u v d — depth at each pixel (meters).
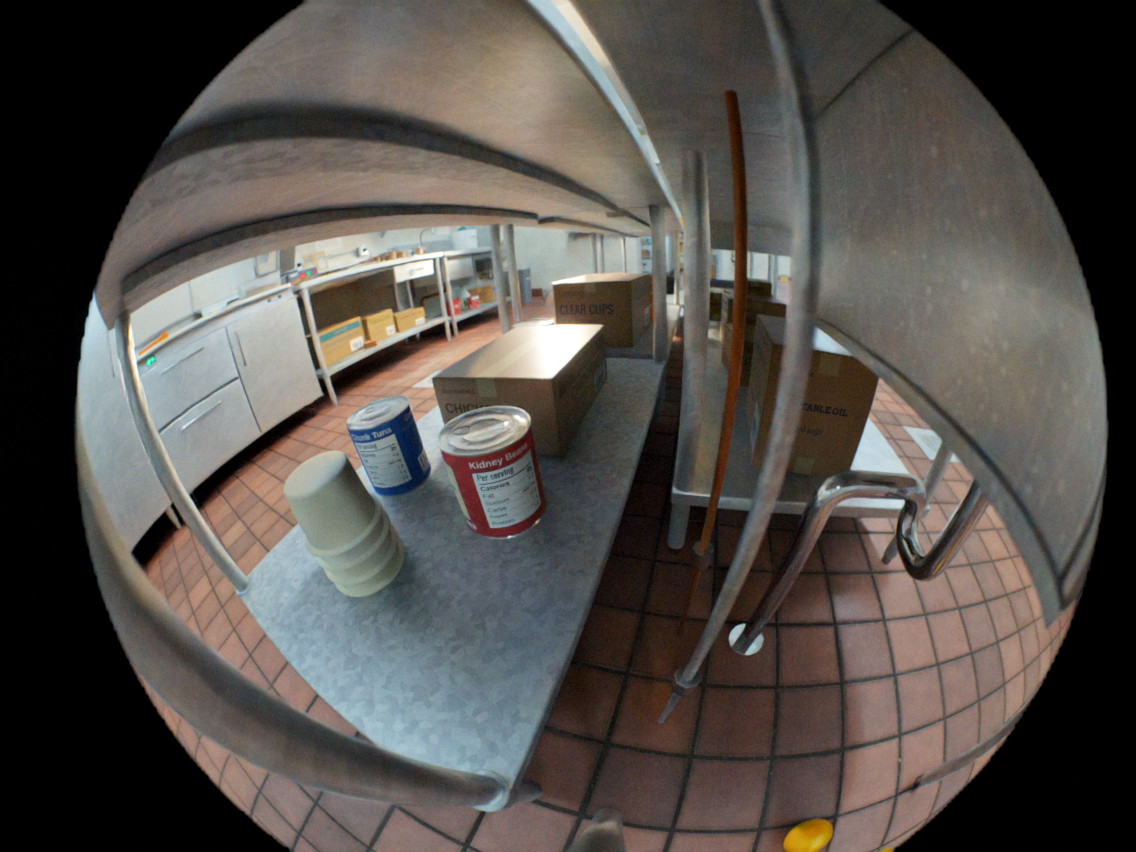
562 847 0.224
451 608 0.424
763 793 0.268
